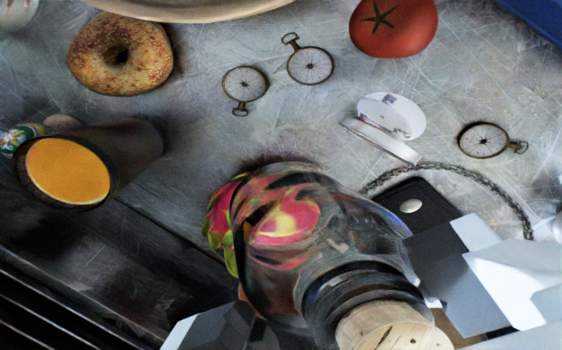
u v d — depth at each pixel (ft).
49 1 1.334
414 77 1.283
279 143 1.432
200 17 0.895
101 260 1.483
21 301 1.163
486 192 1.408
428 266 0.236
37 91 1.471
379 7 1.068
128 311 1.314
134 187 1.585
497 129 1.289
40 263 1.268
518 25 1.188
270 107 1.383
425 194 1.390
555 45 1.189
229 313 0.297
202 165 1.508
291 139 1.420
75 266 1.402
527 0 1.149
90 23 1.276
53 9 1.343
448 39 1.227
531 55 1.216
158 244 1.724
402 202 1.412
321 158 1.435
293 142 1.424
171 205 1.598
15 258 1.244
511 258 0.205
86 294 1.276
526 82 1.248
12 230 1.371
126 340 1.233
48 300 1.248
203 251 1.855
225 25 1.293
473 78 1.262
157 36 1.247
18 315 1.164
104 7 0.913
